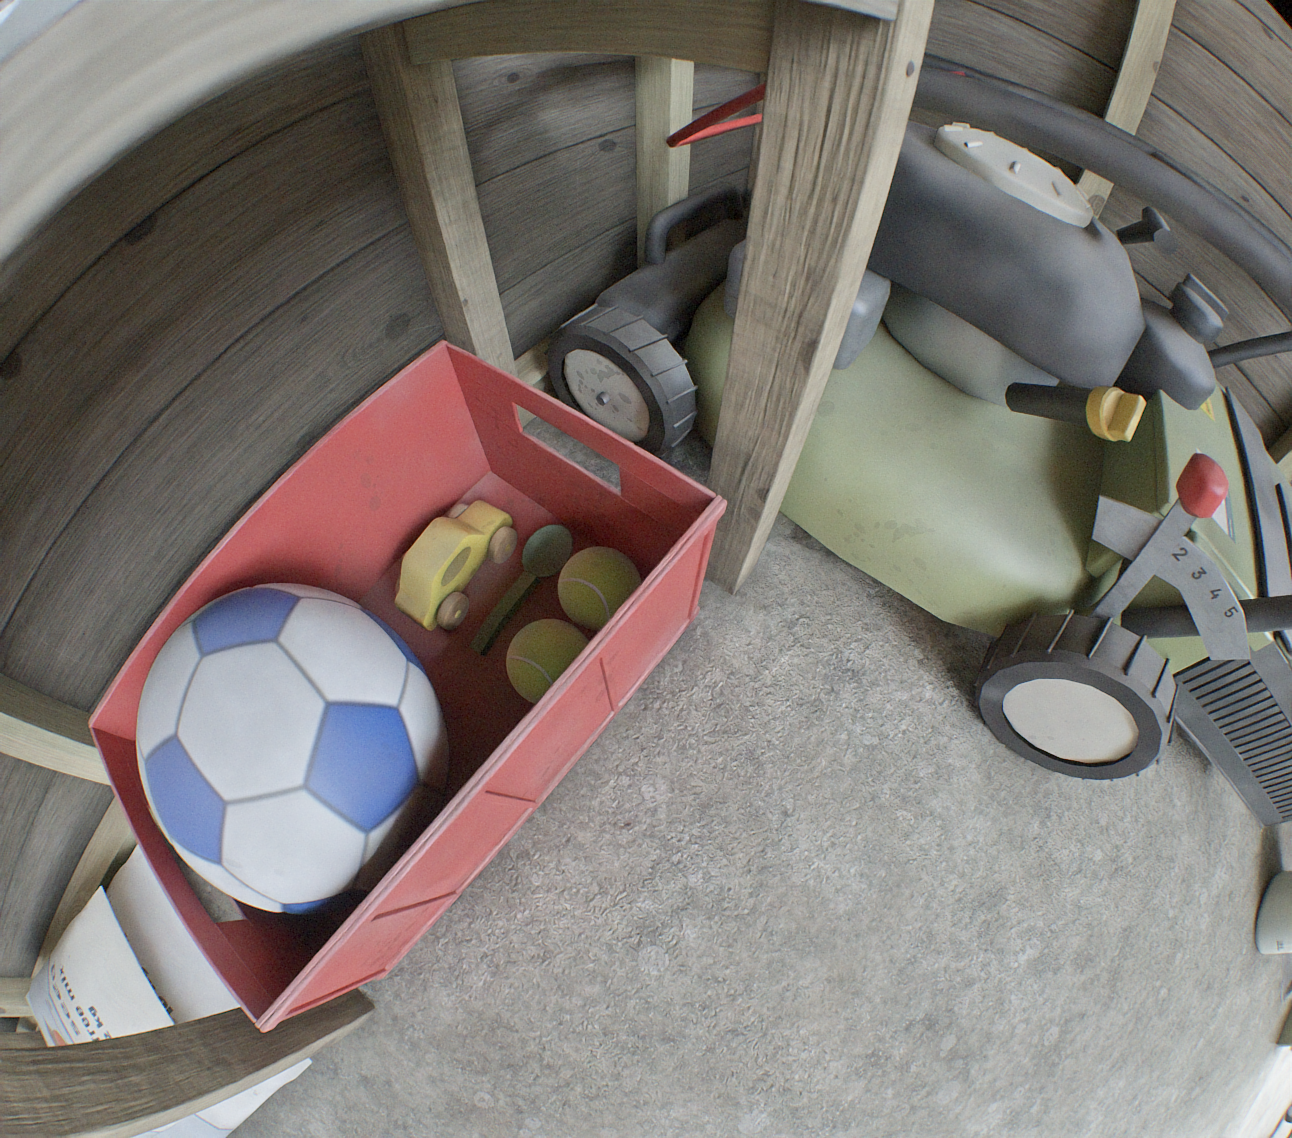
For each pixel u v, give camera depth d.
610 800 0.384
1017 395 0.296
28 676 0.205
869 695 0.413
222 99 0.138
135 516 0.260
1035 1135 0.193
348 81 0.192
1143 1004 0.236
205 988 0.255
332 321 0.323
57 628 0.224
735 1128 0.257
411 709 0.273
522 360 0.524
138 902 0.272
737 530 0.370
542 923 0.342
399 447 0.390
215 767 0.186
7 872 0.183
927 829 0.362
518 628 0.440
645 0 0.113
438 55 0.174
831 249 0.167
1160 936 0.270
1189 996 0.215
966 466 0.328
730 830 0.372
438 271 0.349
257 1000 0.181
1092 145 0.091
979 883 0.336
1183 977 0.233
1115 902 0.303
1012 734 0.365
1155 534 0.199
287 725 0.209
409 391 0.363
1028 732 0.352
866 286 0.294
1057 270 0.208
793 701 0.414
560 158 0.377
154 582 0.299
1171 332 0.229
